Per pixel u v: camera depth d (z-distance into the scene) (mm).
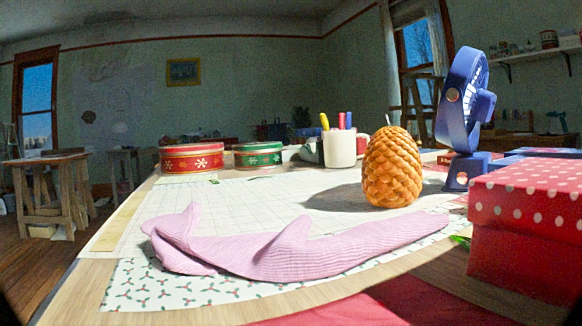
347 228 295
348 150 710
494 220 142
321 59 4809
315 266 194
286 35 4581
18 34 2812
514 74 1712
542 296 101
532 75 1551
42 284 1114
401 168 332
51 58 3359
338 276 197
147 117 3933
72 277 169
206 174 740
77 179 2373
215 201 446
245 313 154
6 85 2997
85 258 209
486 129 1687
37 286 1071
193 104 4158
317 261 195
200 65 4178
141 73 3885
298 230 234
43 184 2336
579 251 85
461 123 335
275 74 4558
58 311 118
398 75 3027
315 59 4774
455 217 282
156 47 3945
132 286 175
